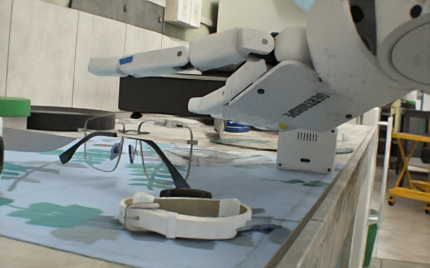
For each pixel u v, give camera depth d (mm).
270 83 320
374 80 259
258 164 493
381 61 233
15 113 578
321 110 349
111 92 1168
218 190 350
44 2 904
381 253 3058
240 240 231
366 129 1303
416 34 208
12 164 384
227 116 421
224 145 652
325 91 321
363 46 252
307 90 323
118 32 1168
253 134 861
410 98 6016
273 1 1666
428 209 4220
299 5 1614
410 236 3494
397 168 6632
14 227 223
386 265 2823
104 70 358
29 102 606
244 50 302
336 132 453
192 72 1621
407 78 244
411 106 6016
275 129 435
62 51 975
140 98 1005
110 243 214
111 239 220
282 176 430
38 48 905
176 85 982
